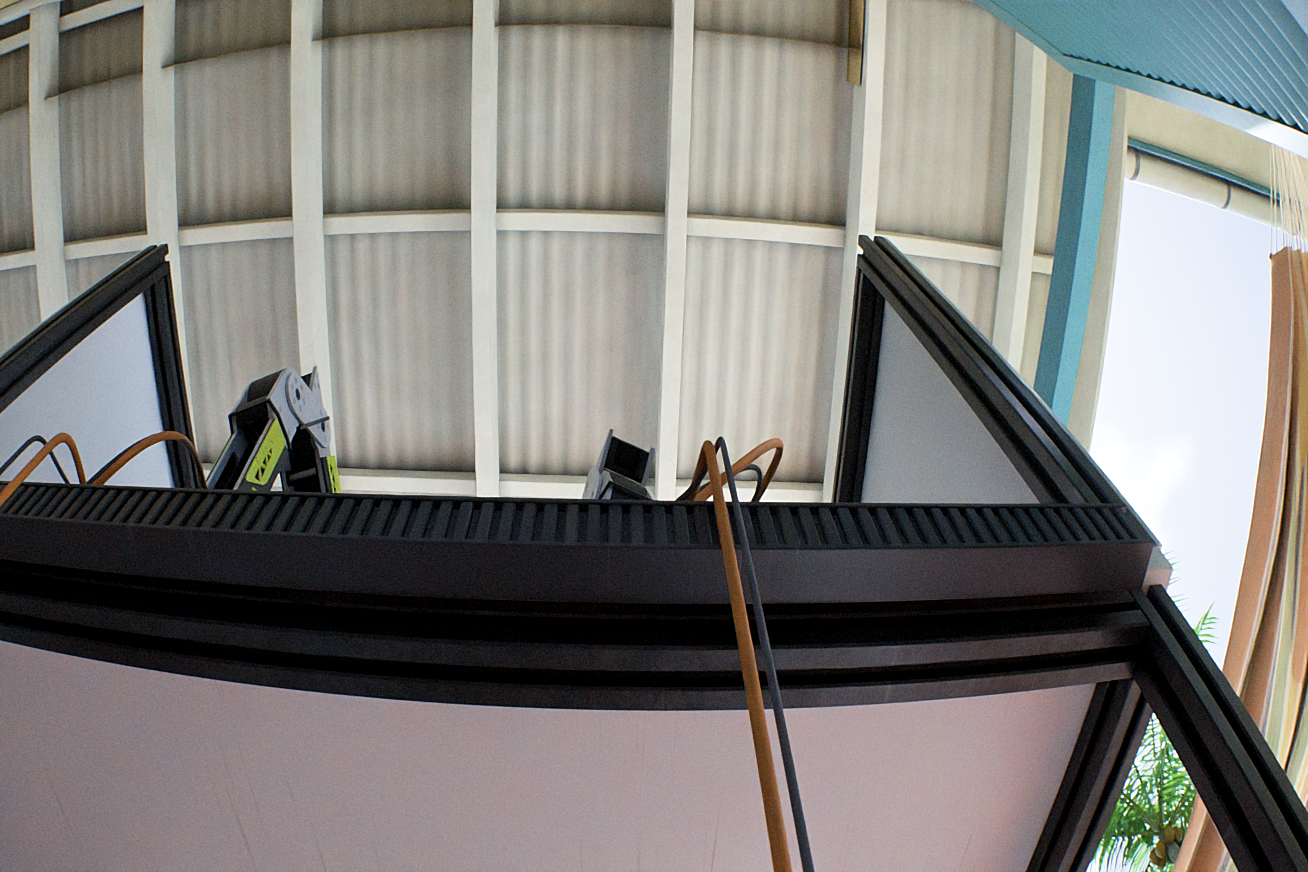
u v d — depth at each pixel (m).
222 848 0.563
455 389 2.771
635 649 0.436
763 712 0.290
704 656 0.438
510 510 0.461
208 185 2.498
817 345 2.729
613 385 2.766
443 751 0.514
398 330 2.689
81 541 0.430
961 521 0.461
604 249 2.626
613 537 0.442
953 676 0.451
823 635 0.444
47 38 2.140
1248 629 1.038
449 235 2.602
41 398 0.859
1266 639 1.046
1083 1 0.969
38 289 2.581
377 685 0.445
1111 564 0.445
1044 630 0.442
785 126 2.496
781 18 2.391
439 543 0.431
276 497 0.463
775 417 2.820
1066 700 0.513
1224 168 2.529
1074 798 0.533
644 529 0.455
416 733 0.508
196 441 2.736
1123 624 0.443
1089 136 1.915
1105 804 0.508
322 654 0.437
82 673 0.498
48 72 2.191
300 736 0.512
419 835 0.546
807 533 0.448
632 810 0.535
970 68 2.419
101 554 0.434
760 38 2.409
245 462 0.836
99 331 1.003
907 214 2.584
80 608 0.428
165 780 0.536
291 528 0.443
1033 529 0.454
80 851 0.584
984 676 0.451
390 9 2.358
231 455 0.819
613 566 0.437
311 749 0.516
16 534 0.429
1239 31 0.623
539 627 0.459
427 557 0.434
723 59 2.431
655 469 2.859
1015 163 2.419
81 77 2.334
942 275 2.651
